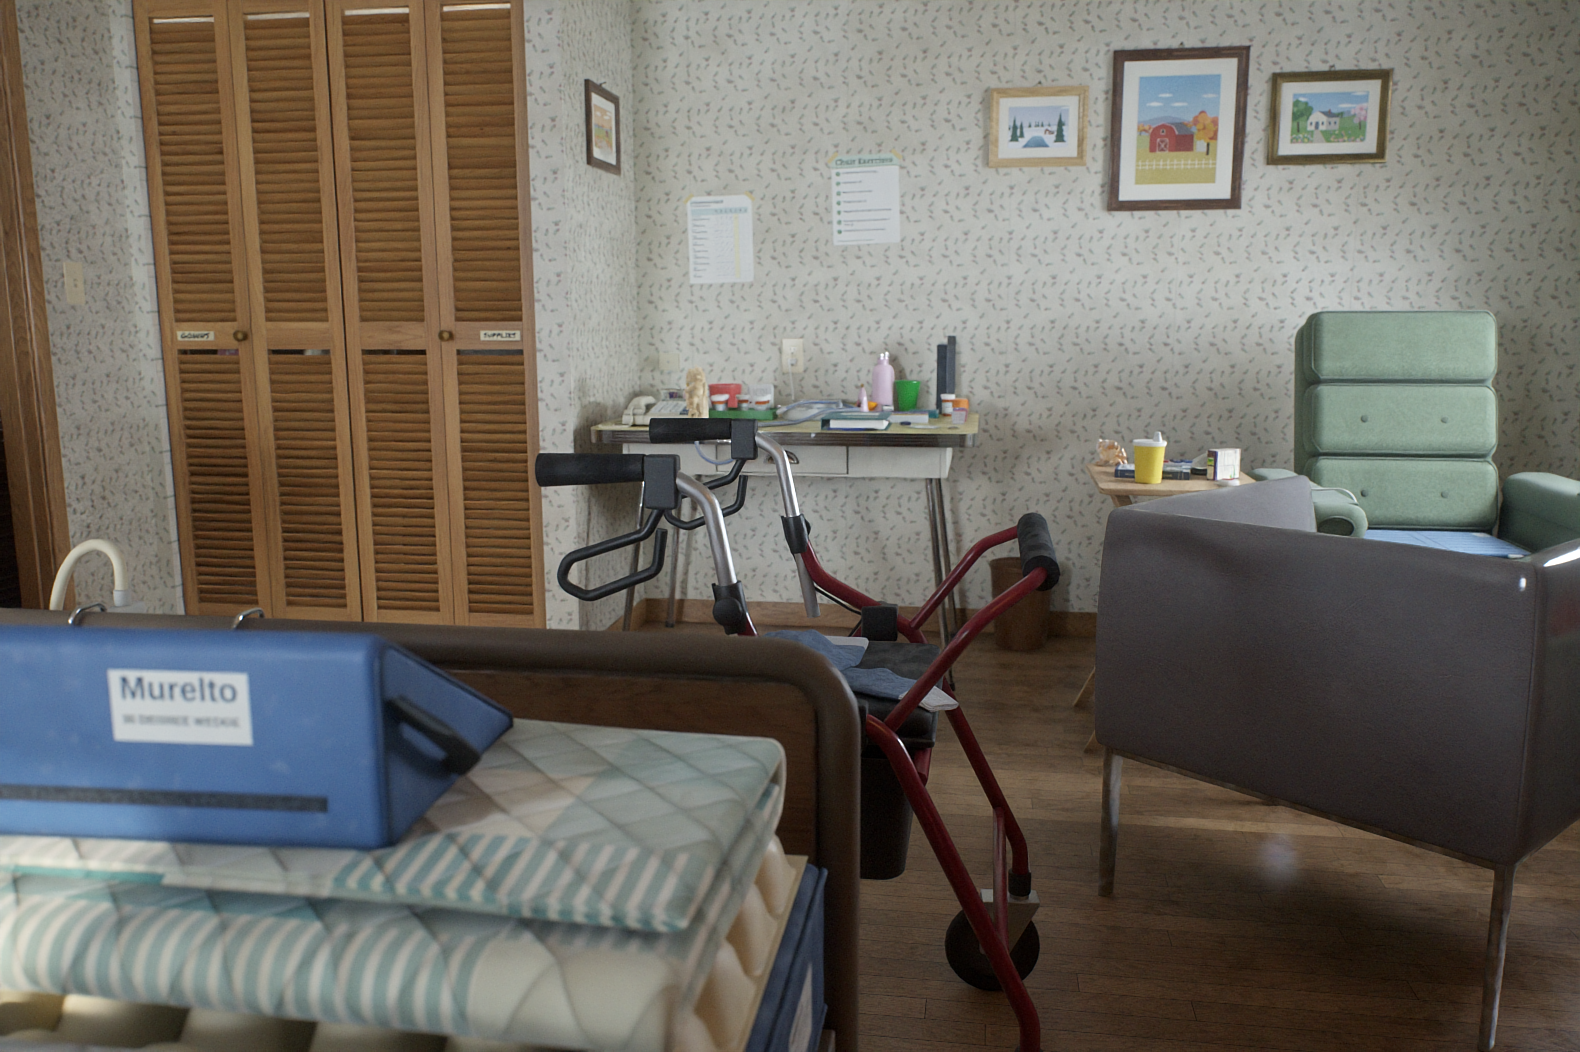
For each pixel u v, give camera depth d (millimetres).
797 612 4277
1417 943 2122
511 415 3635
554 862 760
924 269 4029
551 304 3526
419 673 810
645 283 4182
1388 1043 1833
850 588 1912
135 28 3617
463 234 3571
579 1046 682
